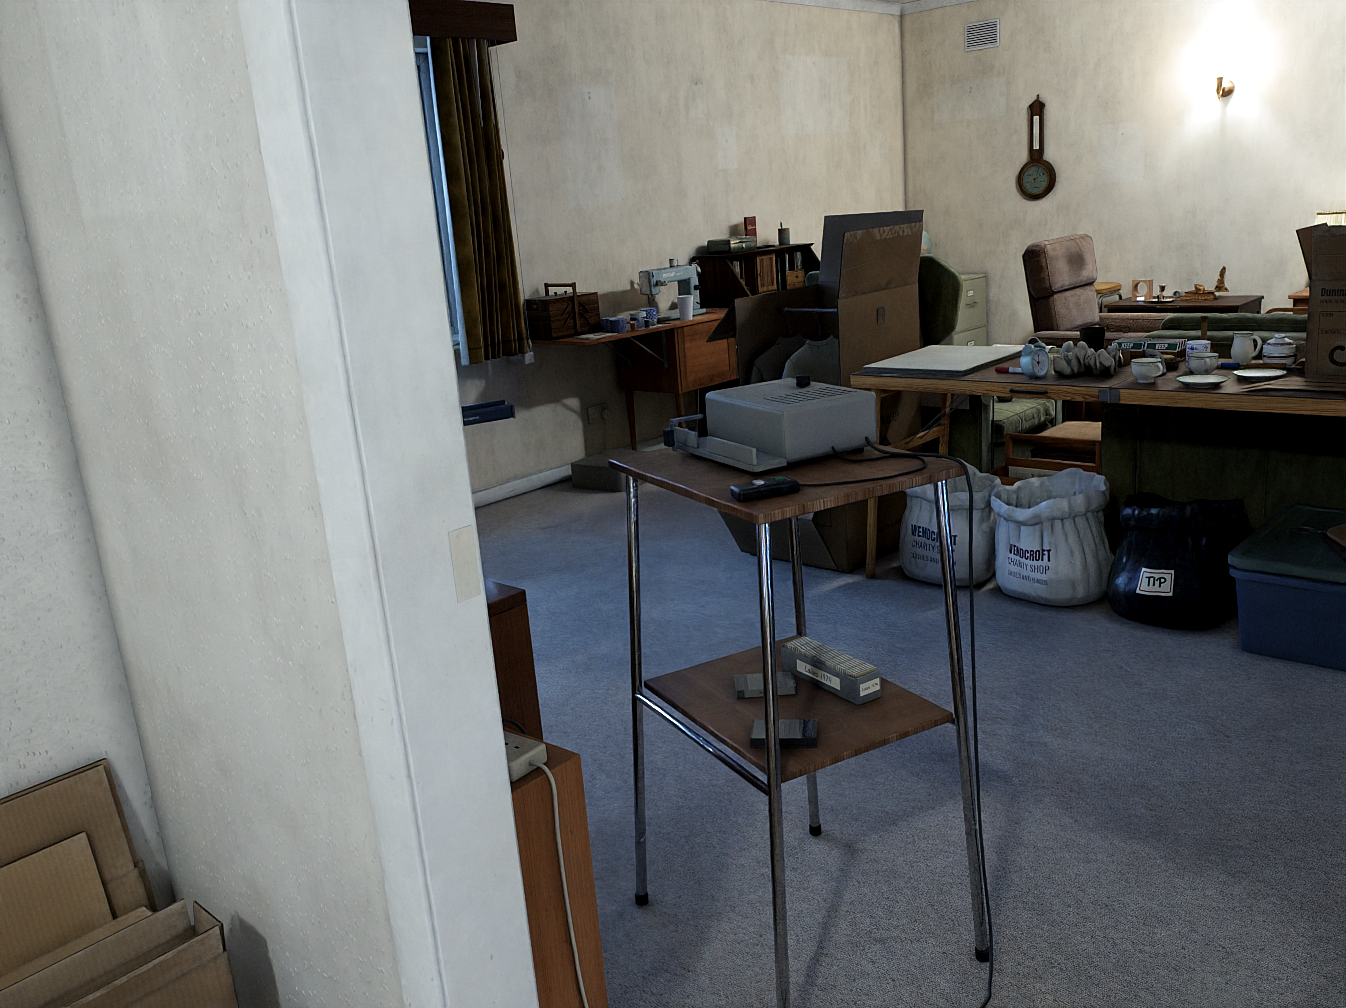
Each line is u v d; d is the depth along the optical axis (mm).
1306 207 6277
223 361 1207
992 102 7337
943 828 2446
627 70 5842
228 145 1089
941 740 2828
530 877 1584
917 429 4326
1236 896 2142
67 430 1566
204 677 1459
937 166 7705
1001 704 2993
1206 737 2736
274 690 1324
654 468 1939
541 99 5451
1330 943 1995
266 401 1164
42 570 1564
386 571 1093
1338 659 3016
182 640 1479
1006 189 7416
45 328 1530
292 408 1131
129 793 1691
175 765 1613
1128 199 6910
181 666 1504
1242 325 3673
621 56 5800
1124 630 3399
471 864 1217
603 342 5776
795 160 6965
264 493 1218
